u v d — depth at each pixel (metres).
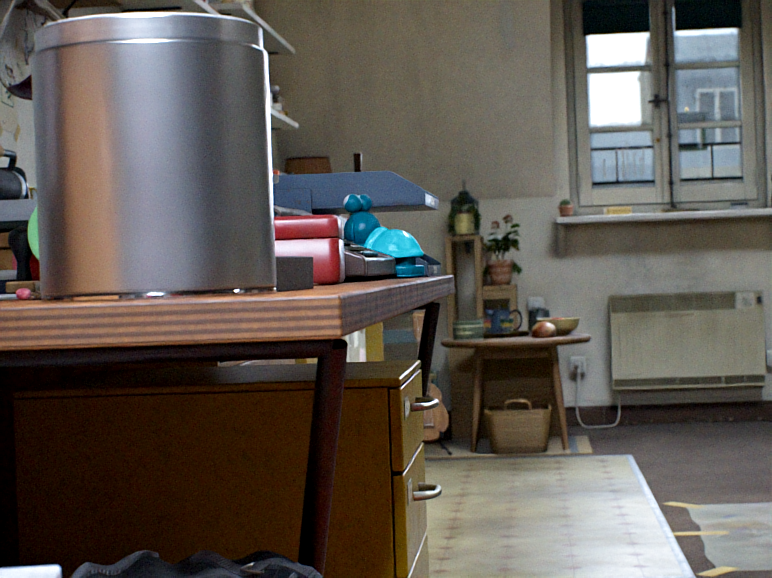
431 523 4.849
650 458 6.227
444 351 7.604
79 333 1.101
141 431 2.183
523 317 7.572
